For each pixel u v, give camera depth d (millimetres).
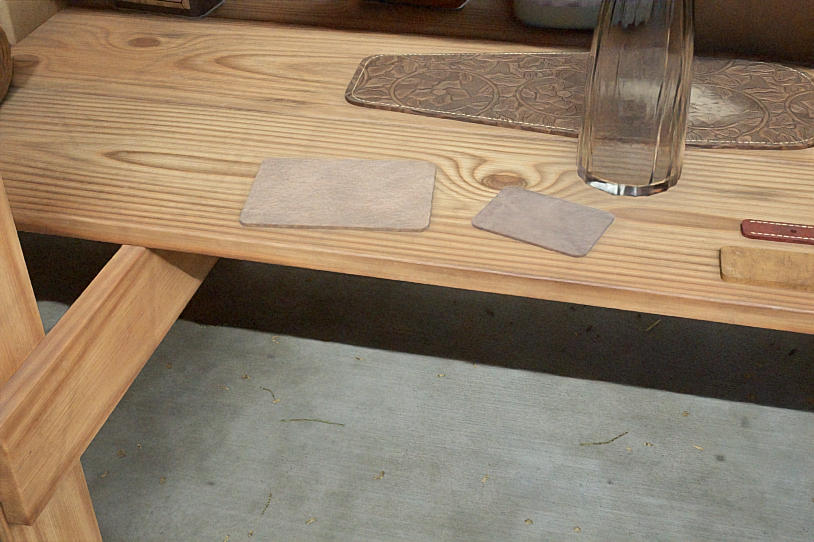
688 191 788
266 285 1212
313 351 1111
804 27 967
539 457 977
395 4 1116
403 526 911
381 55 995
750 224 743
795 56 984
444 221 760
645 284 691
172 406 1044
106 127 893
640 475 956
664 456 975
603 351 1102
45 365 663
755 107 891
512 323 1141
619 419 1017
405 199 778
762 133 852
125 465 978
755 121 869
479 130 876
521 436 1000
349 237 744
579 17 1034
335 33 1055
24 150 861
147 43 1043
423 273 722
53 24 1089
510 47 1018
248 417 1029
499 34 1045
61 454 692
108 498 945
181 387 1067
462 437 1000
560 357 1095
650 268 706
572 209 765
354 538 901
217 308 1177
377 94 926
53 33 1069
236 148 858
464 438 999
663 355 1095
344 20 1083
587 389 1053
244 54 1016
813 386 1051
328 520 918
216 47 1031
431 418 1023
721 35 990
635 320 1145
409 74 959
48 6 1095
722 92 916
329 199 780
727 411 1023
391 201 776
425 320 1152
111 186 810
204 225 761
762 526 904
